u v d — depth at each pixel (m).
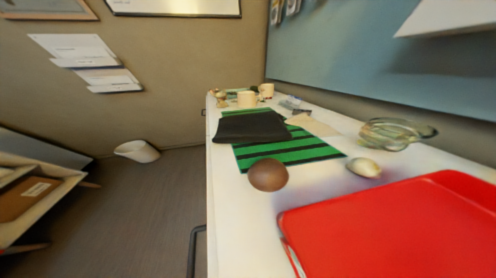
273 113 0.388
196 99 0.958
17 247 0.578
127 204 0.860
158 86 0.817
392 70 0.254
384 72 0.267
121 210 0.825
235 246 0.123
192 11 0.560
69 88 0.724
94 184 0.955
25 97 0.718
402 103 0.256
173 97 0.905
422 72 0.220
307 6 0.387
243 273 0.107
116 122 0.987
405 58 0.233
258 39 0.709
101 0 0.492
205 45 0.683
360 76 0.312
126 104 0.877
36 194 0.693
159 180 1.033
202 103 1.000
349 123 0.351
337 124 0.349
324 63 0.394
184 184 0.989
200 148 1.413
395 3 0.224
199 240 0.668
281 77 0.655
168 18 0.570
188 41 0.654
